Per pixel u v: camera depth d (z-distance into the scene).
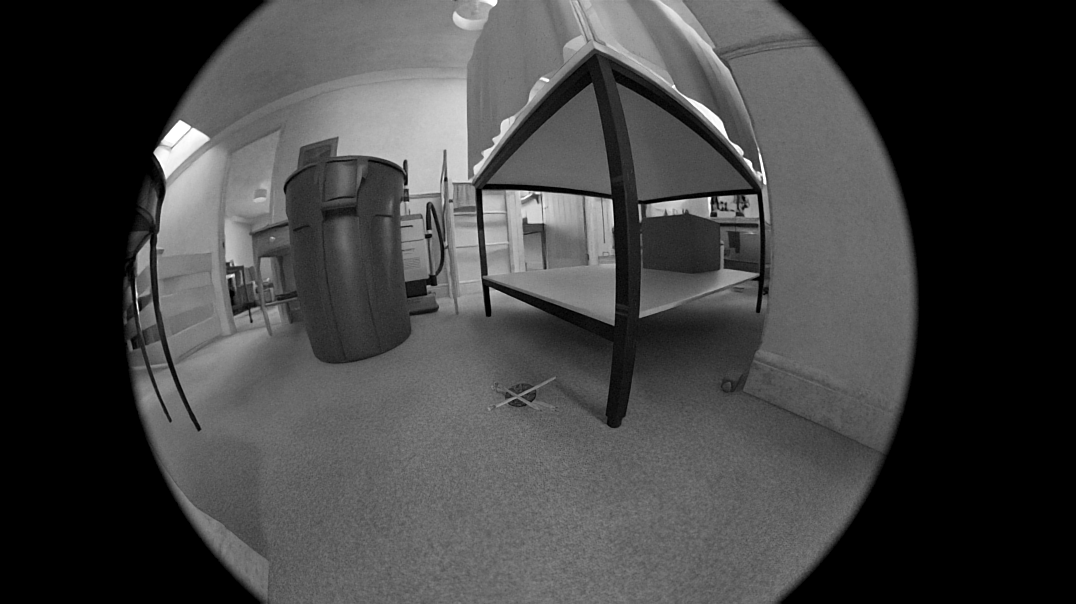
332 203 0.528
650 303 0.450
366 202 0.675
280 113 0.839
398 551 0.153
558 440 0.390
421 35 0.859
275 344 0.884
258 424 0.289
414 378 0.643
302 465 0.244
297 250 0.590
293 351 0.806
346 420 0.418
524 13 0.293
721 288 0.563
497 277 1.099
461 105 1.634
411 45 0.946
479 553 0.173
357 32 0.543
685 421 0.364
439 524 0.214
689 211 3.221
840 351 0.133
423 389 0.584
